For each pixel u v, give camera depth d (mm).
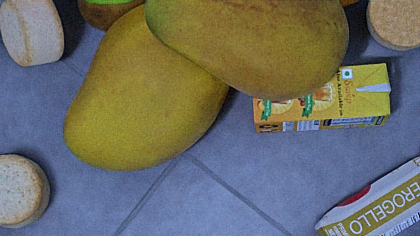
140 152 746
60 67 813
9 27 779
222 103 764
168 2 673
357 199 754
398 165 801
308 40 681
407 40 787
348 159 802
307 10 684
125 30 742
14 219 761
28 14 758
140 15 744
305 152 802
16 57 785
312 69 690
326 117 751
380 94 747
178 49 685
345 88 753
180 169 800
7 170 767
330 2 699
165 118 734
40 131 804
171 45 684
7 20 779
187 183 798
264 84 688
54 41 769
